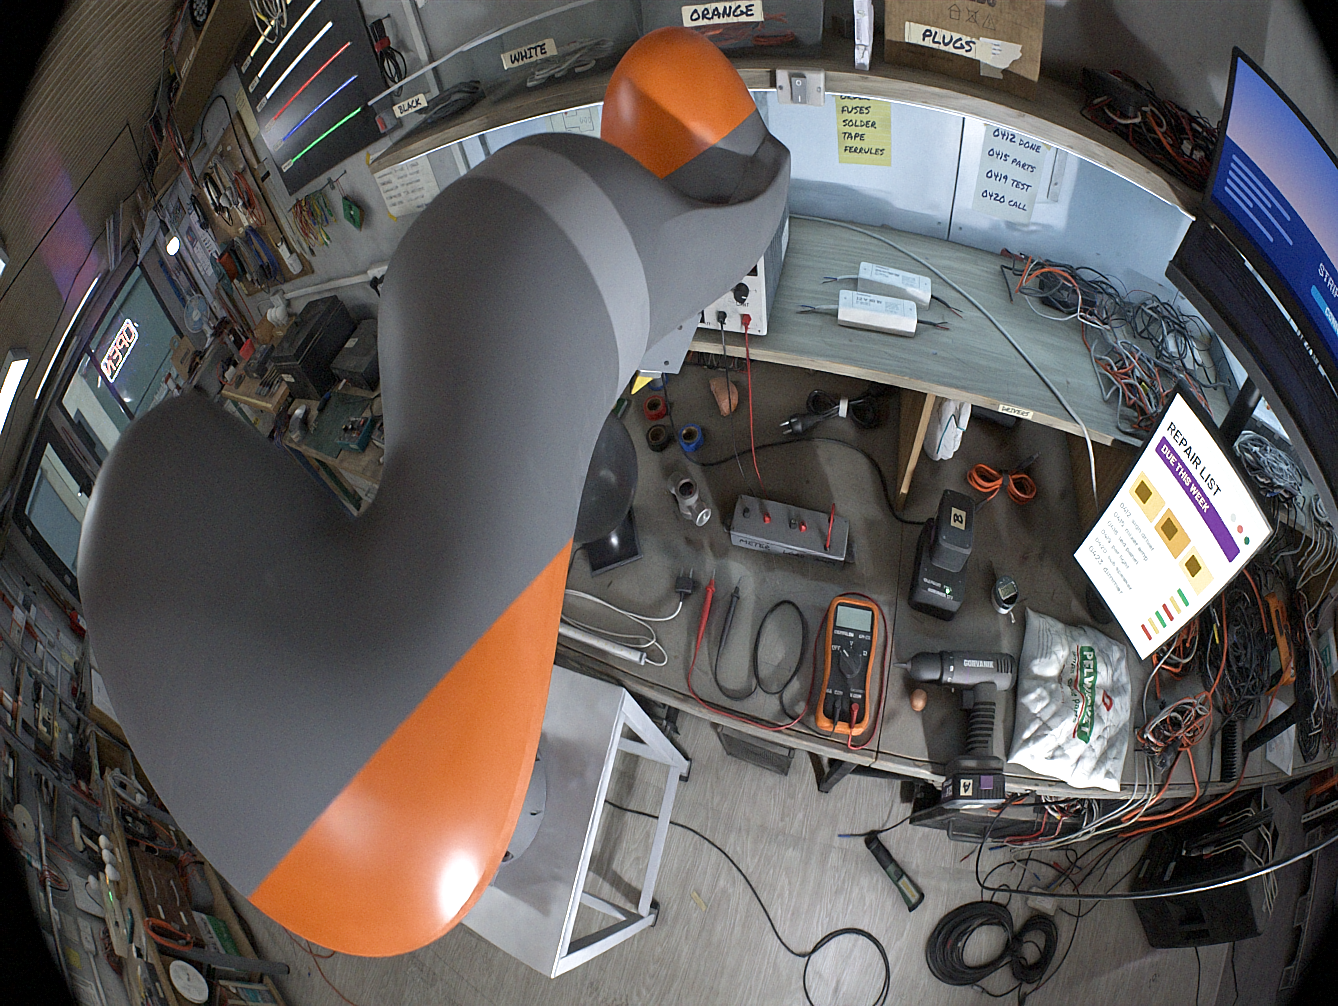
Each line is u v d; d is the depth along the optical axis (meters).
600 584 0.901
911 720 0.674
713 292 0.289
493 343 0.155
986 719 0.601
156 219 1.492
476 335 0.153
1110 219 0.559
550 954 0.560
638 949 1.155
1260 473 0.343
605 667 0.817
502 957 1.160
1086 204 0.574
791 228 0.865
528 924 0.587
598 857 1.322
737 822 1.320
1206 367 0.473
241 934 0.958
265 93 0.883
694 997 1.055
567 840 0.655
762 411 1.042
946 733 0.648
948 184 0.706
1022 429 0.894
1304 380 0.124
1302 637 0.326
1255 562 0.508
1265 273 0.181
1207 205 0.243
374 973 1.096
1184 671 0.519
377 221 1.276
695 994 1.059
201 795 0.064
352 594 0.114
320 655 0.099
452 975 1.120
